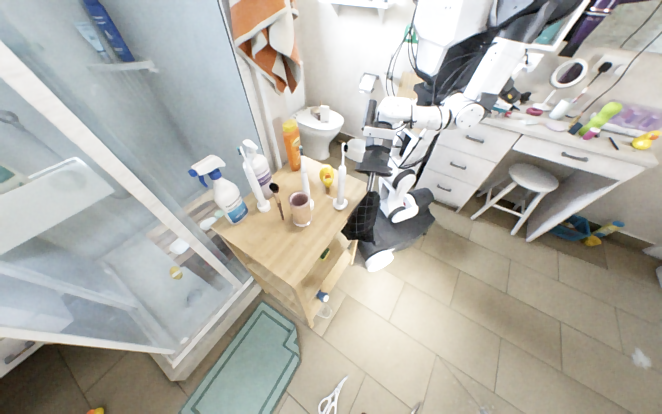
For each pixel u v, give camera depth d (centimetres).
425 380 109.4
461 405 103.4
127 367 112.8
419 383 108.6
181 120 128.3
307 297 89.6
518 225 158.6
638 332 123.2
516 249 157.5
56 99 39.8
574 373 111.2
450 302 133.7
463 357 115.6
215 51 71.9
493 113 125.9
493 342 120.0
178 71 93.5
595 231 159.7
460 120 63.8
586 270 147.1
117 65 97.0
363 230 74.9
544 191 135.5
